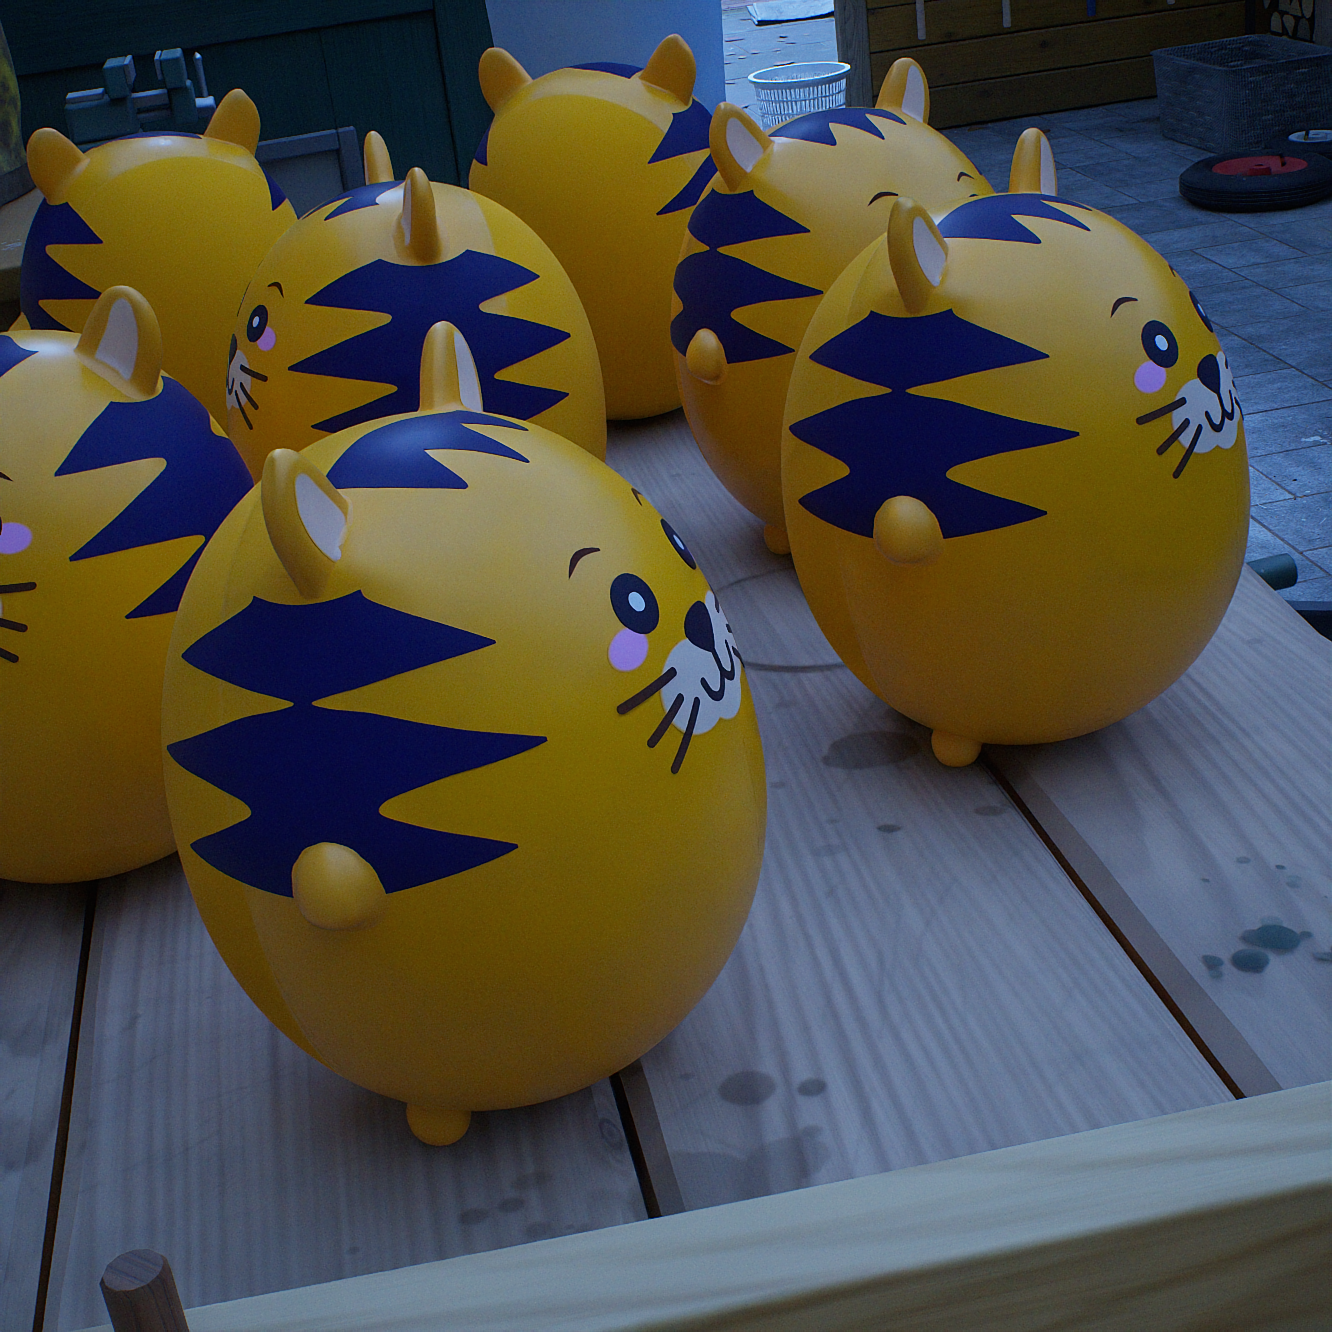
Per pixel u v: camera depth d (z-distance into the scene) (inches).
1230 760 15.88
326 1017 11.45
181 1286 11.70
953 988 13.53
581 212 22.87
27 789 14.37
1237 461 15.01
